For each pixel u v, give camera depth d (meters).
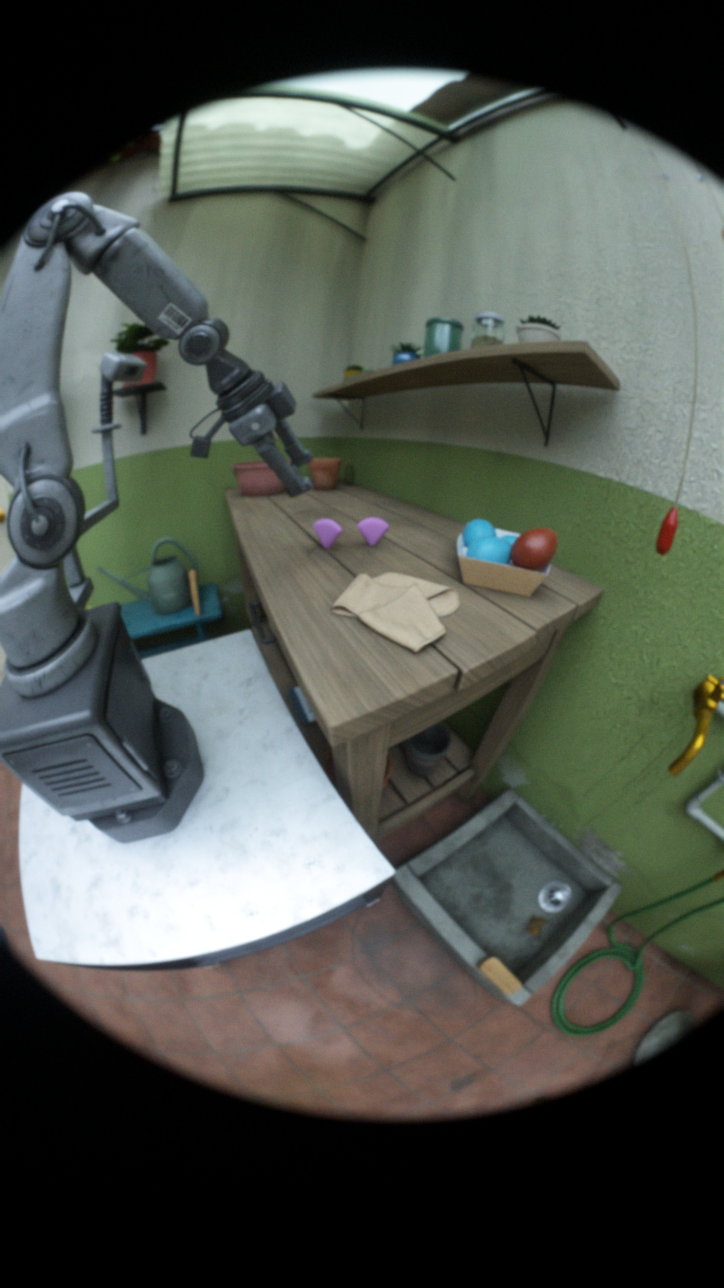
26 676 0.111
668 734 0.388
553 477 0.532
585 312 0.328
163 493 0.915
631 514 0.415
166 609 0.938
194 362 0.190
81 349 0.398
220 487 1.052
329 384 1.087
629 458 0.388
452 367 0.492
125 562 0.917
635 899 0.366
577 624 0.558
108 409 0.332
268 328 0.814
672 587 0.374
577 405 0.435
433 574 0.455
